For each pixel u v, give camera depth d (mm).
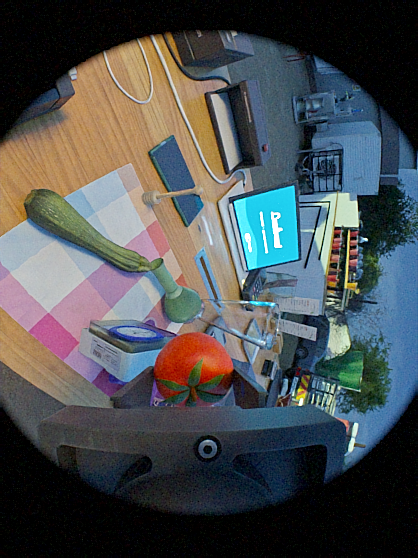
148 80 306
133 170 310
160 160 341
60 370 249
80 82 220
